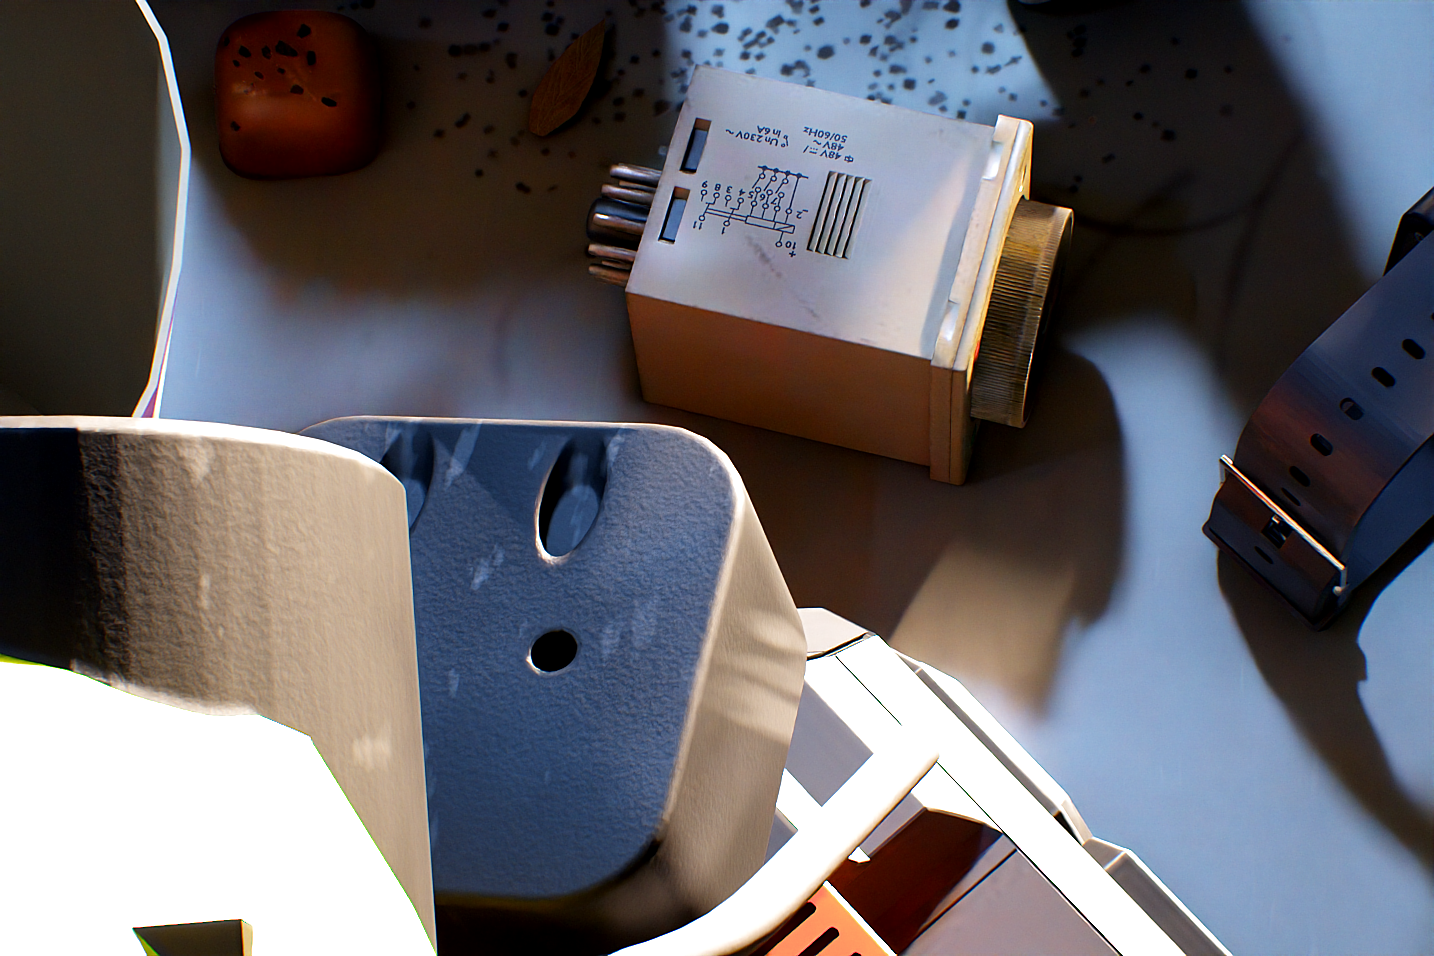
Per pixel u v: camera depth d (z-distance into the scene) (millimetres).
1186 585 648
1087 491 655
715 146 632
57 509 234
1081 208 676
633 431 320
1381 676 641
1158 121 683
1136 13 691
